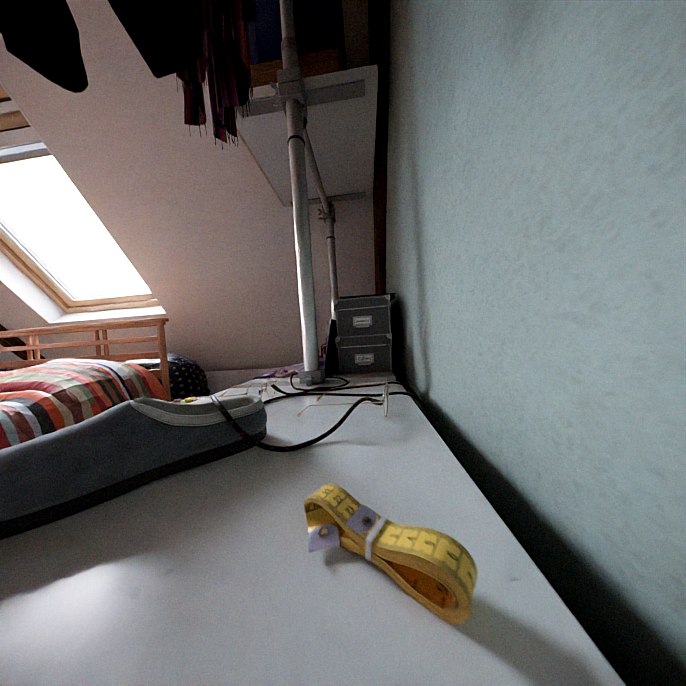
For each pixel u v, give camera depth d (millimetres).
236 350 2078
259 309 1782
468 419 302
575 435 144
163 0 178
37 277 1863
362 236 1408
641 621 113
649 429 105
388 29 686
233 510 167
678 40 88
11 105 1190
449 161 311
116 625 101
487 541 130
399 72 591
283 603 105
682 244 91
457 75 272
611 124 113
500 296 214
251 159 1186
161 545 141
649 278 102
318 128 798
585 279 131
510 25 179
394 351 1080
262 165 947
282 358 2122
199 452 232
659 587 105
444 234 346
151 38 171
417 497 168
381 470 205
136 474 200
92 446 183
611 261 117
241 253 1505
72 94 1058
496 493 243
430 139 383
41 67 217
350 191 1150
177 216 1375
